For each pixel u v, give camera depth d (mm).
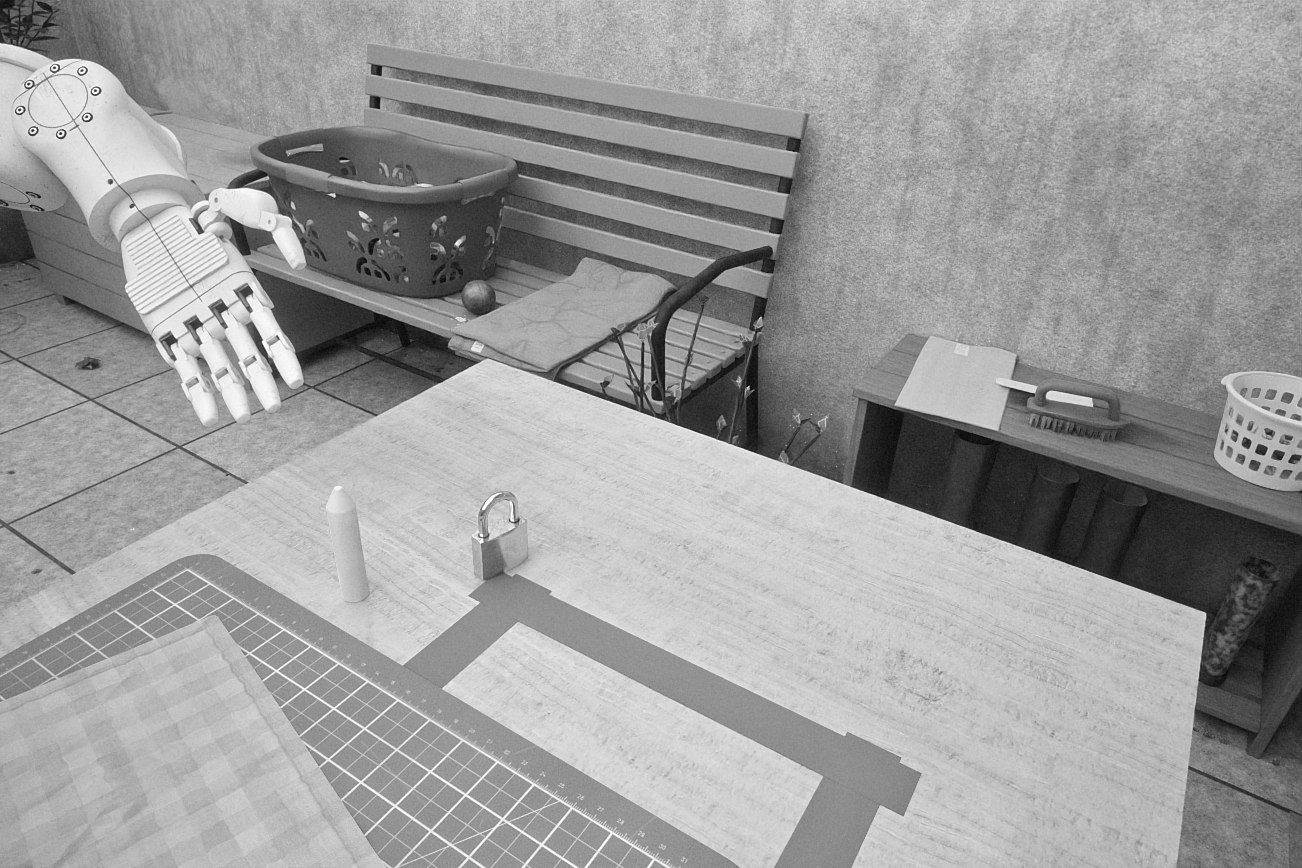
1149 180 1495
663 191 1906
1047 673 558
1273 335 1489
